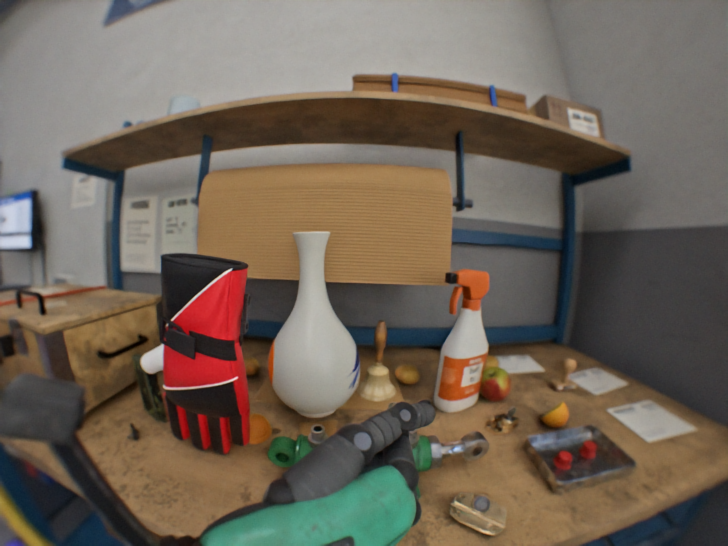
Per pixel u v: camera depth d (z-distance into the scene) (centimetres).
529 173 67.6
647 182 40.6
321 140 62.2
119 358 33.1
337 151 69.4
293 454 25.0
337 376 35.1
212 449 26.4
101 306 32.8
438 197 46.8
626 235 49.3
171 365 23.1
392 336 69.8
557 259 70.0
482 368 40.4
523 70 63.4
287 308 74.4
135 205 70.5
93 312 29.0
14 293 30.8
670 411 24.9
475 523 17.1
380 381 45.9
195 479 21.6
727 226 22.7
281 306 74.4
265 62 66.6
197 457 25.3
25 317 20.9
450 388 39.2
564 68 62.0
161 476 20.4
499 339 69.0
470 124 46.8
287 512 8.5
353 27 64.4
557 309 69.6
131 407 31.2
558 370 50.4
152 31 65.0
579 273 70.0
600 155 44.3
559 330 67.6
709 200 25.7
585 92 55.8
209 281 21.9
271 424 35.7
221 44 65.9
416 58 65.1
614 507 14.3
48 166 69.4
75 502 50.9
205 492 20.2
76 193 70.1
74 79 67.6
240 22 64.7
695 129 26.0
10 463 25.7
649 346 39.7
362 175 47.6
